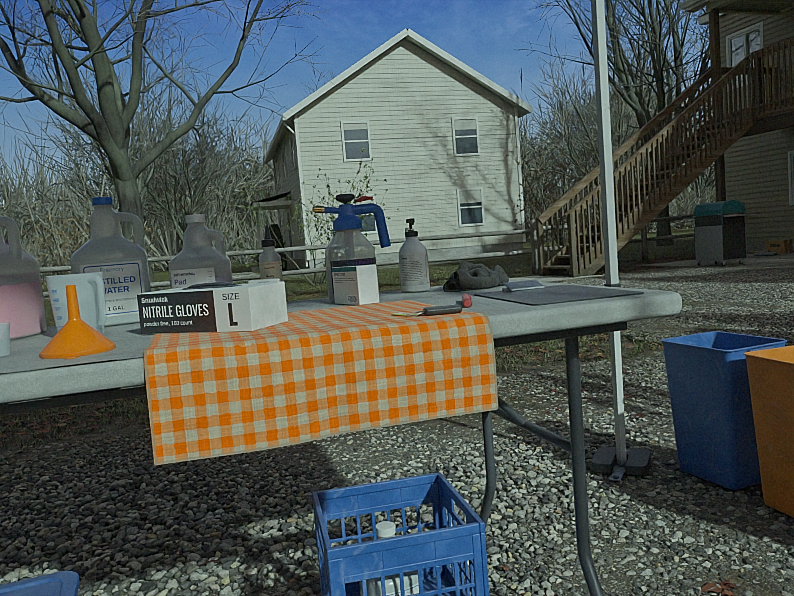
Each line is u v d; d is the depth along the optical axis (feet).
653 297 3.952
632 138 42.195
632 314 3.893
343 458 9.028
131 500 8.157
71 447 10.760
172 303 3.891
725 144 40.680
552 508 6.958
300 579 5.908
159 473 9.066
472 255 42.769
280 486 8.179
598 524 6.442
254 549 6.513
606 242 7.649
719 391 6.885
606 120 7.506
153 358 3.107
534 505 7.074
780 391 6.130
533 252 44.053
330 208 5.260
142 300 3.966
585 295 4.161
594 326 4.041
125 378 3.075
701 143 39.995
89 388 3.038
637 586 5.301
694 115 39.740
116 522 7.571
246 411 3.199
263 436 3.229
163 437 3.106
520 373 13.581
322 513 5.344
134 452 10.151
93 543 6.946
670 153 39.366
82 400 3.200
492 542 6.270
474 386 3.562
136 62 55.086
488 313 3.724
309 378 3.286
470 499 7.381
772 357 6.609
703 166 40.278
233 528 7.095
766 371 6.257
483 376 3.574
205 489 8.366
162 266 158.908
